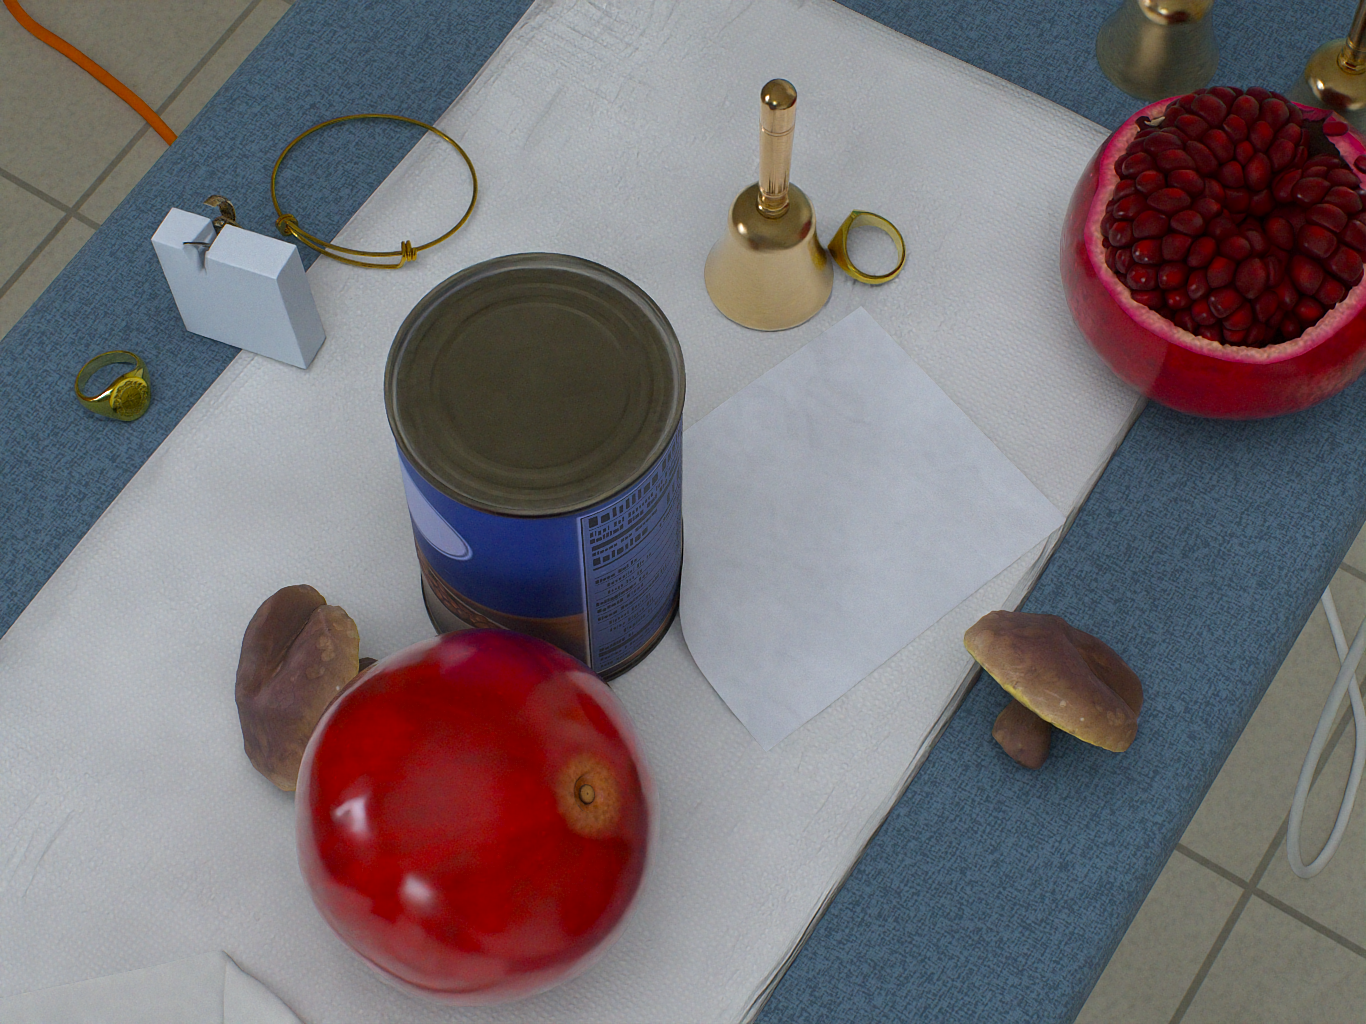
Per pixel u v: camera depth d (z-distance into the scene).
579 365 0.681
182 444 0.796
